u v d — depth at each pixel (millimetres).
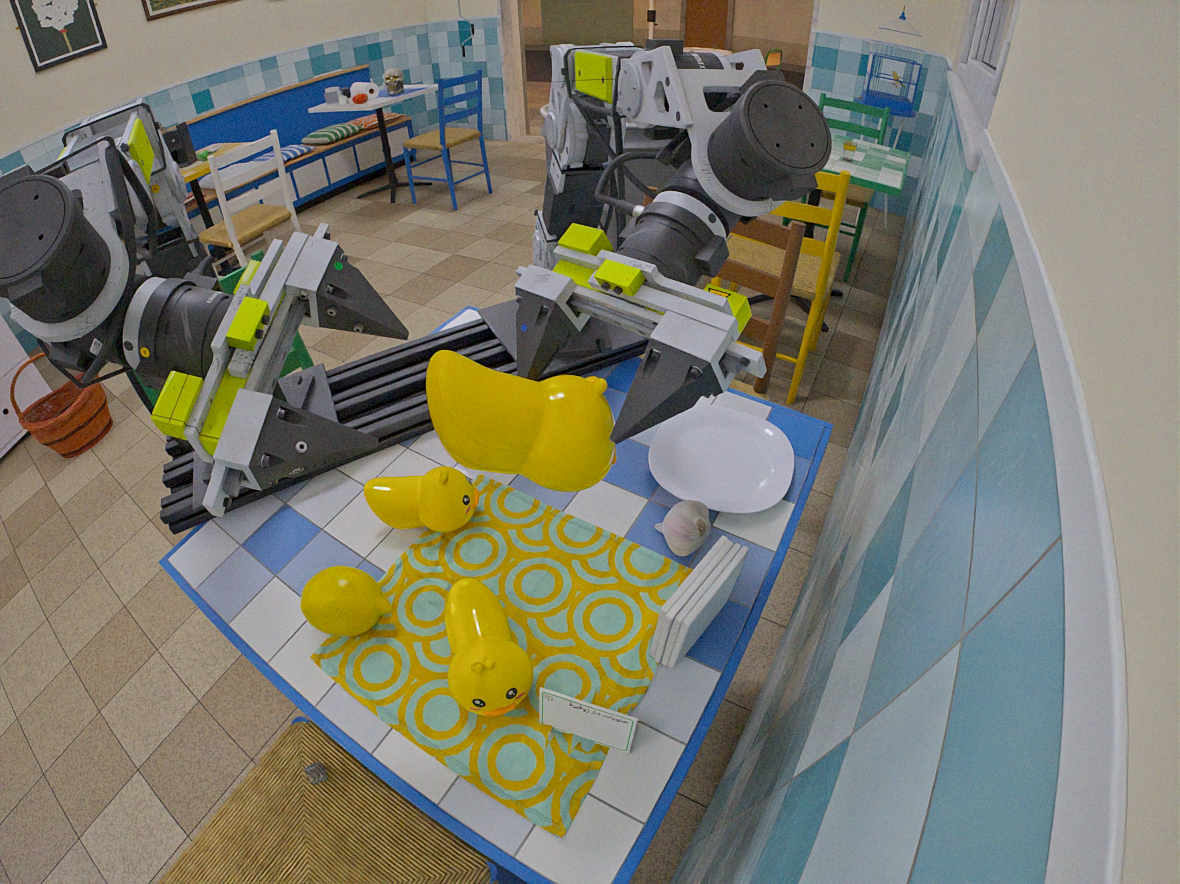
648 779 454
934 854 148
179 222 454
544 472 331
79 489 1667
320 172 3528
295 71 3350
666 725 490
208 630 1304
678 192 341
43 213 170
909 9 2511
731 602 584
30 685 1111
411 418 744
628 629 562
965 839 135
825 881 229
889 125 3065
